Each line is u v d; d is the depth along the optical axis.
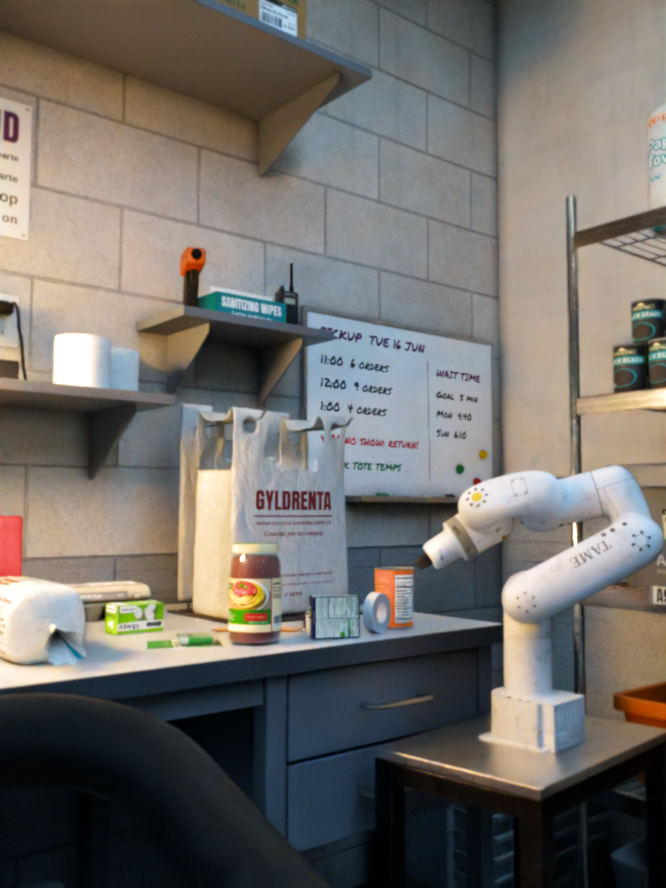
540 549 2.680
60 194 1.906
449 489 2.633
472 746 1.410
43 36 1.864
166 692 1.246
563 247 2.670
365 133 2.511
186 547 1.874
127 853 1.920
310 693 1.402
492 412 2.779
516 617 1.367
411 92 2.645
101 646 1.389
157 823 0.241
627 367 1.846
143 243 2.030
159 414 2.032
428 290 2.644
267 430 2.026
